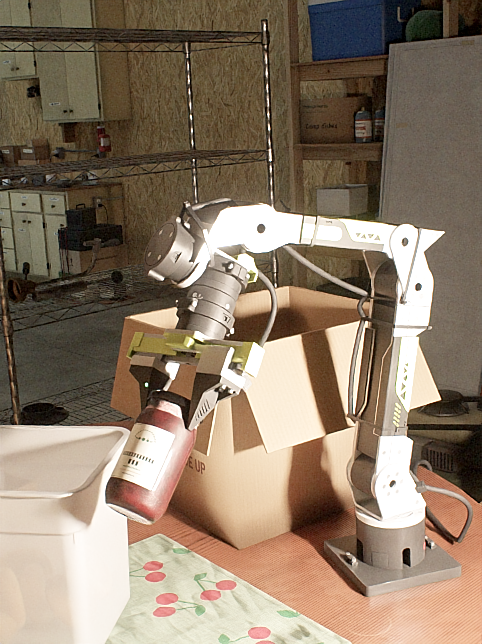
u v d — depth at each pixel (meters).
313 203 6.688
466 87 4.699
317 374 1.329
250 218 1.042
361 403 1.233
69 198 7.940
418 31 5.108
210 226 1.044
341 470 1.436
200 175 7.514
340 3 5.516
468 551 1.304
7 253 8.814
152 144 7.879
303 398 1.303
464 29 5.303
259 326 1.673
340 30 5.566
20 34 2.894
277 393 1.285
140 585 1.254
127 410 1.475
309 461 1.394
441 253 4.847
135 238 8.309
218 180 7.371
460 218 4.756
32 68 8.394
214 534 1.395
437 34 5.120
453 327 4.813
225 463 1.332
